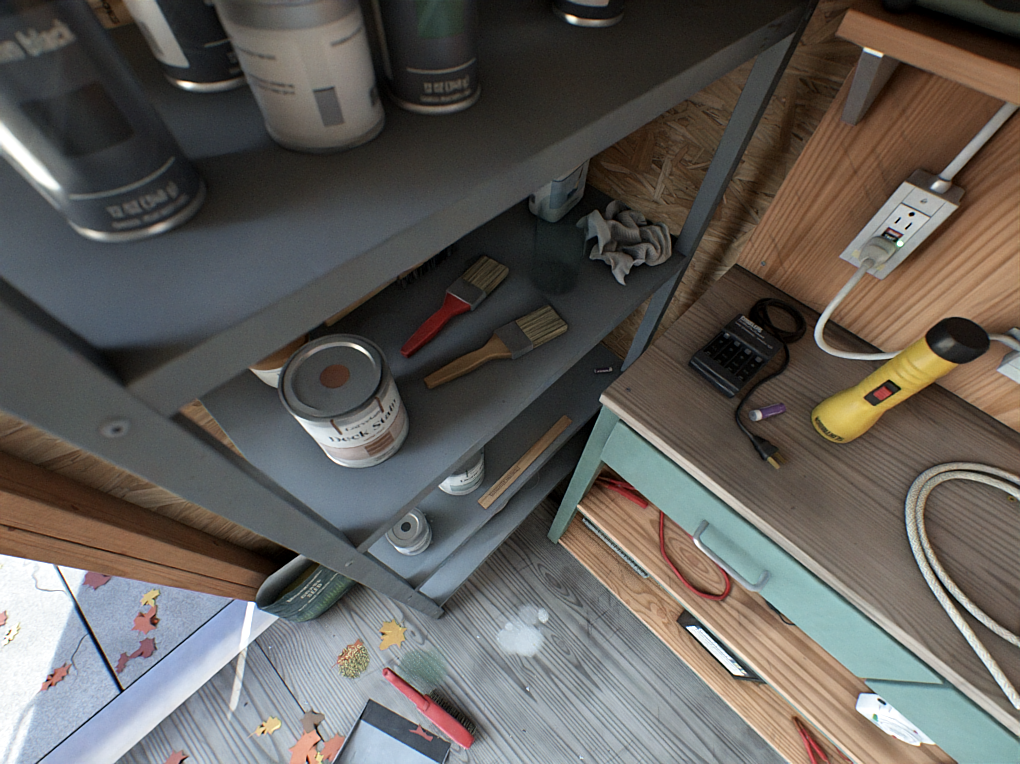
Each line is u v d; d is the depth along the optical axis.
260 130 0.278
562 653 1.218
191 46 0.275
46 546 0.571
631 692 1.181
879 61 0.384
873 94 0.465
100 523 0.610
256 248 0.226
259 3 0.206
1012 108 0.422
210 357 0.201
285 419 0.547
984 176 0.470
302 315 0.225
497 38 0.363
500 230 0.748
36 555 0.568
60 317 0.197
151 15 0.261
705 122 0.732
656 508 0.991
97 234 0.219
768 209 0.645
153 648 1.164
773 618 0.890
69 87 0.173
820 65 0.588
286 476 0.511
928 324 0.593
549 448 0.962
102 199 0.204
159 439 0.207
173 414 0.217
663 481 0.618
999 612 0.483
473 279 0.667
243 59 0.234
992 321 0.542
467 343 0.623
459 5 0.257
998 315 0.535
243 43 0.224
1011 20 0.314
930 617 0.476
